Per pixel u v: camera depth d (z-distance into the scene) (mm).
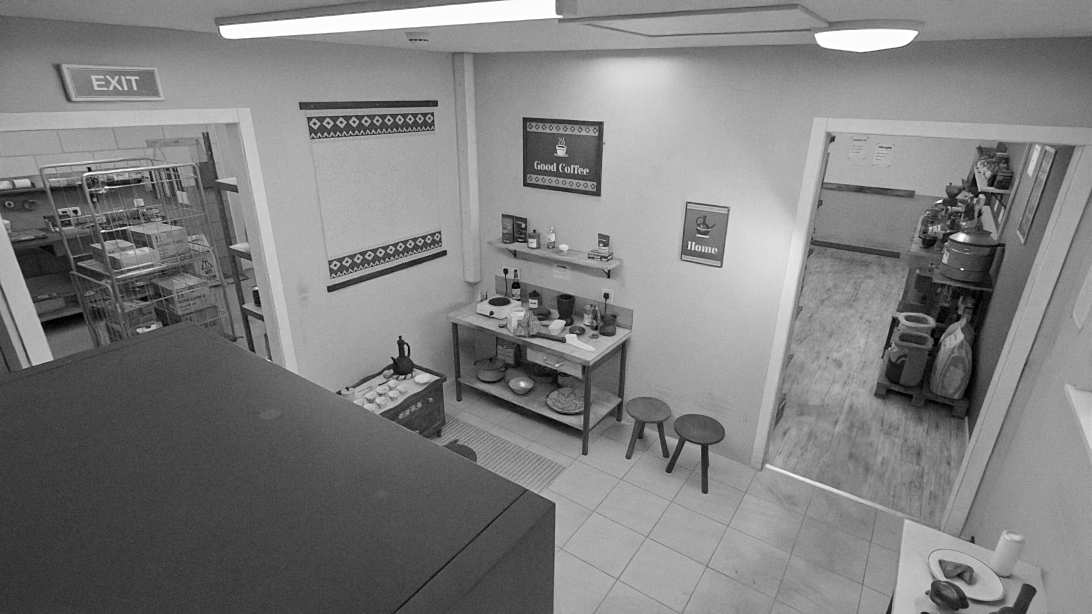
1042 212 3321
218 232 6616
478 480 294
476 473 299
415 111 3571
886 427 3923
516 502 279
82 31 2152
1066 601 1592
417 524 264
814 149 2728
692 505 3158
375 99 3310
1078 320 2137
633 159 3310
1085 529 1595
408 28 2197
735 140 2942
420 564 242
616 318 3573
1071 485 1781
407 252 3787
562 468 3443
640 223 3413
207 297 4594
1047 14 1542
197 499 277
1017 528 2202
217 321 4708
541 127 3605
